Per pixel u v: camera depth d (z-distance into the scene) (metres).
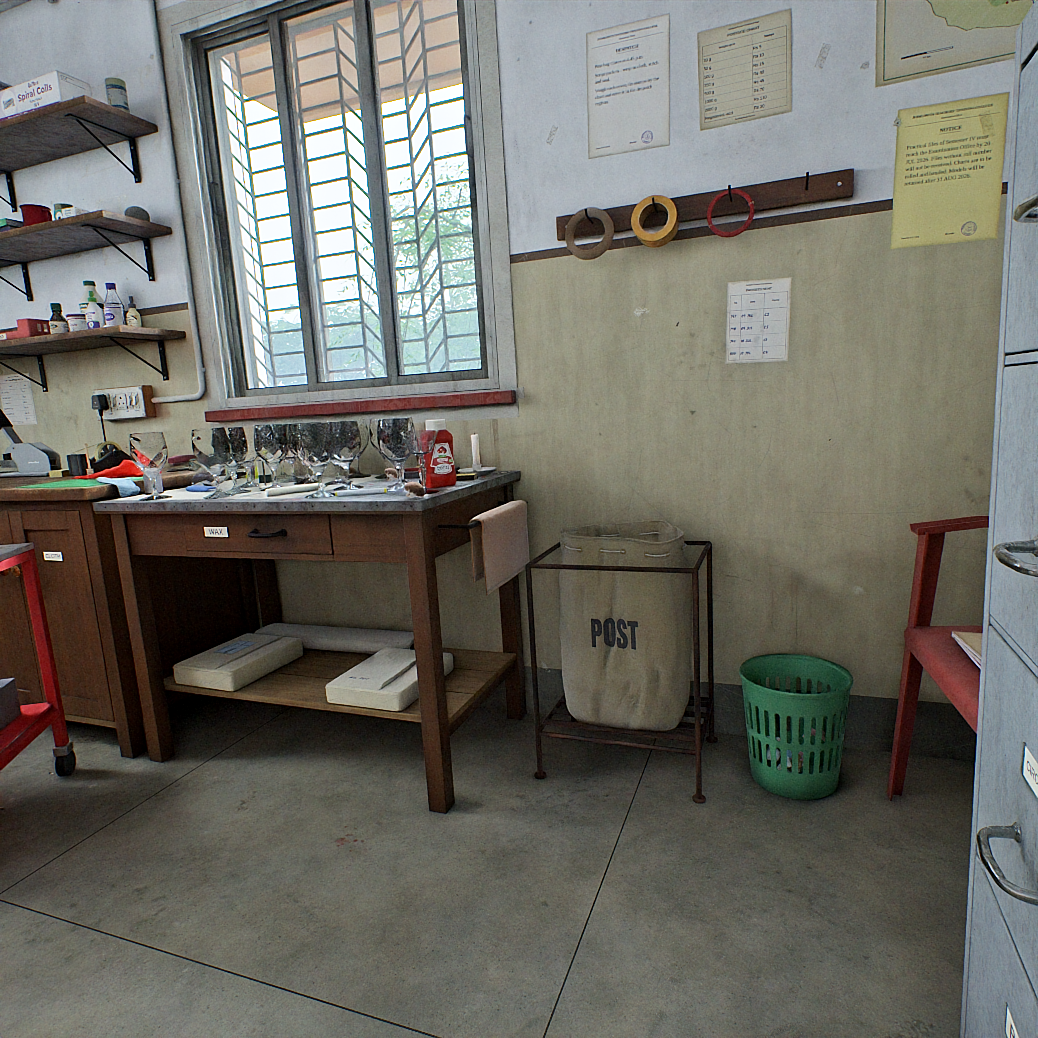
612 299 1.837
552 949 1.209
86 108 2.068
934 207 1.546
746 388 1.756
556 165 1.828
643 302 1.810
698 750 1.601
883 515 1.695
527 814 1.612
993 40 1.457
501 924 1.275
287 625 2.299
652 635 1.646
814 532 1.759
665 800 1.635
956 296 1.561
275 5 2.071
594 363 1.885
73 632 2.004
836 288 1.644
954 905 1.255
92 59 2.312
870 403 1.661
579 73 1.766
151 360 2.453
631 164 1.760
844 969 1.131
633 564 1.637
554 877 1.392
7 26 2.419
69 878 1.480
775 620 1.833
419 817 1.626
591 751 1.884
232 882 1.436
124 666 1.969
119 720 1.988
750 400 1.758
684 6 1.654
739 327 1.736
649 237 1.698
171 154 2.243
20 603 2.055
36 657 2.074
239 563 2.393
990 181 1.501
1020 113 0.732
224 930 1.301
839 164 1.597
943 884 1.308
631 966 1.163
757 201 1.654
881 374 1.642
